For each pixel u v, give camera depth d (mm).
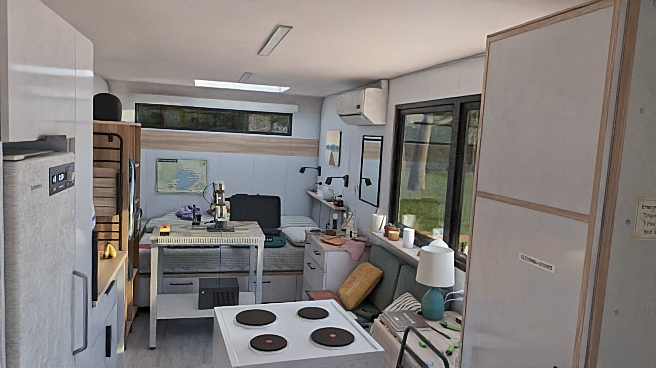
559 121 1274
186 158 5572
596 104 1156
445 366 1802
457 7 1684
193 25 2222
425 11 1759
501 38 1531
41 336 1356
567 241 1235
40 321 1343
